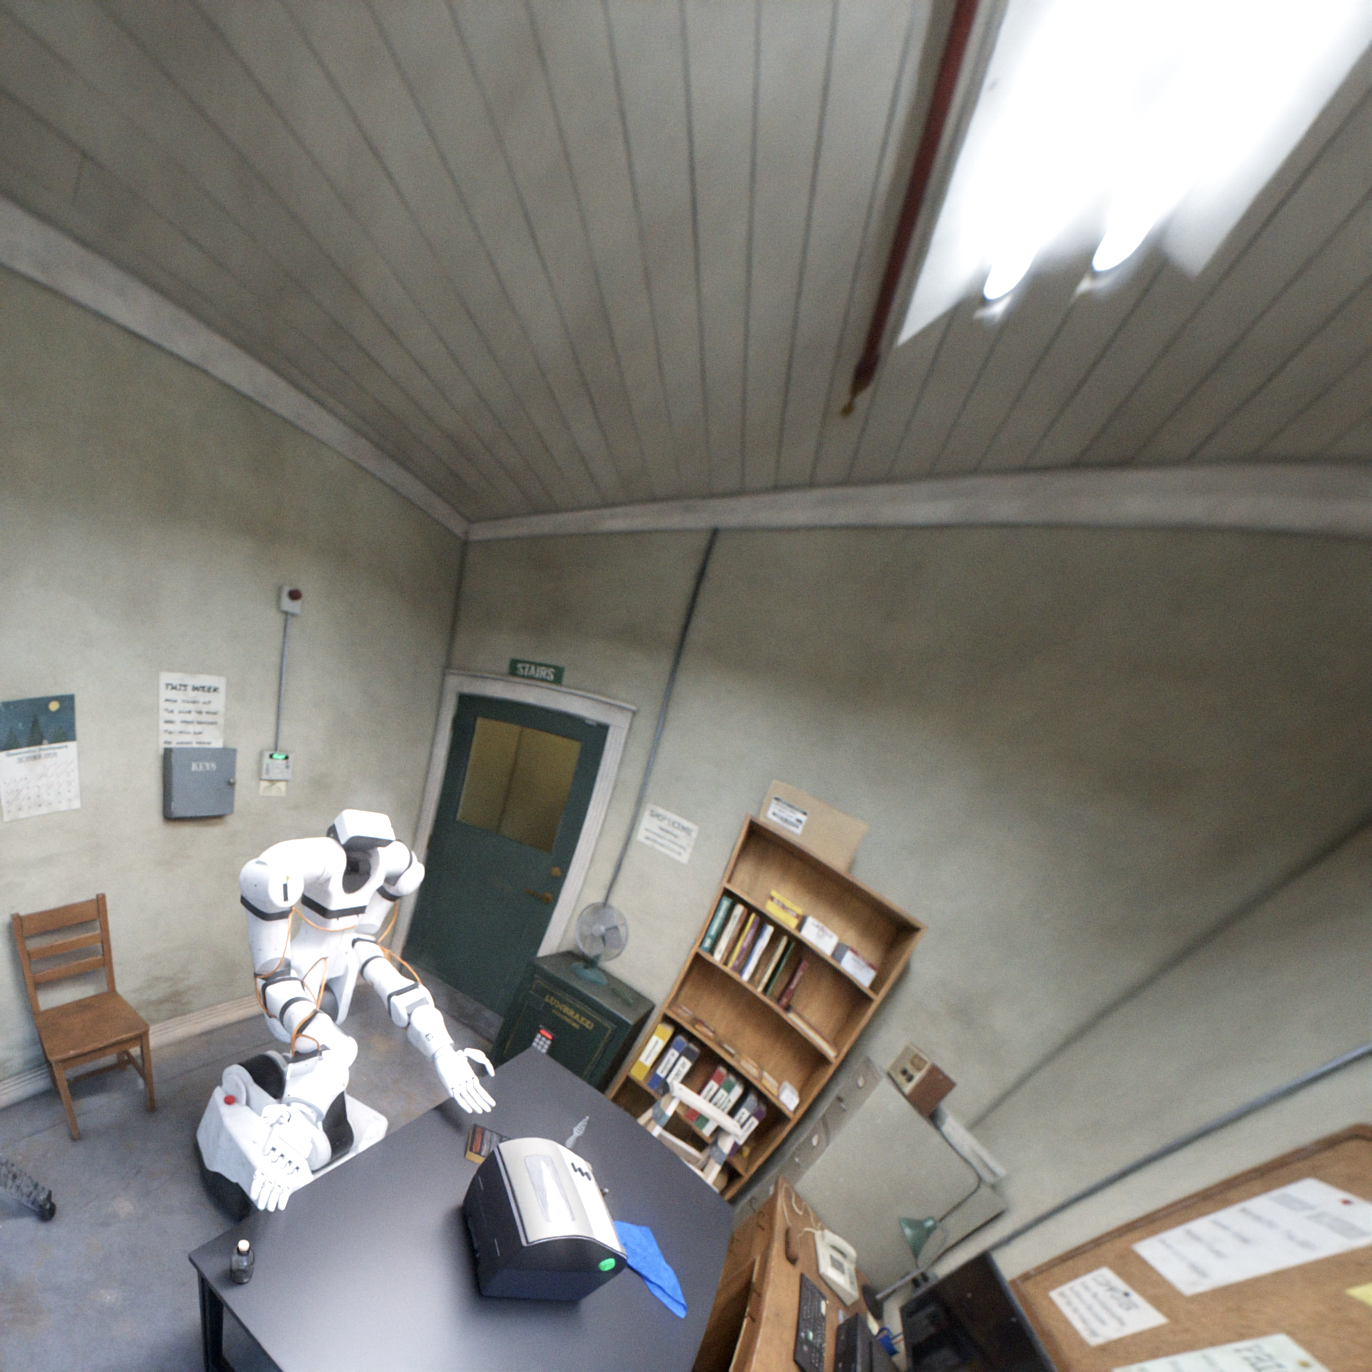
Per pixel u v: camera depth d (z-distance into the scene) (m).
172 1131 2.041
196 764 1.434
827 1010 0.956
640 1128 1.157
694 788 1.027
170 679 1.157
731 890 1.030
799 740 0.513
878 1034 0.772
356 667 1.396
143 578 0.760
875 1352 0.489
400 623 1.237
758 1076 1.310
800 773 0.587
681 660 0.666
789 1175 1.128
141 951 2.018
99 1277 1.565
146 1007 2.254
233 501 0.567
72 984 1.924
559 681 1.167
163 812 1.592
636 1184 0.999
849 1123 0.773
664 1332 0.729
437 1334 0.736
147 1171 1.886
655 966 1.675
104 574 0.695
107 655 0.975
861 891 0.567
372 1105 2.239
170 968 2.178
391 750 1.862
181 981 2.271
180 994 2.324
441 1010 2.970
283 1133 0.755
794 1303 0.731
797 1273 0.794
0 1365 1.327
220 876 1.965
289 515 0.658
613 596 0.652
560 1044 1.847
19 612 0.693
